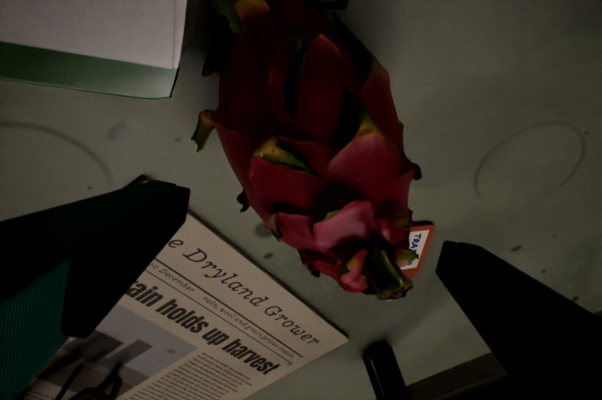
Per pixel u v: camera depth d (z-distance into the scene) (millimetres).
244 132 192
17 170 252
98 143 250
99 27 156
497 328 50
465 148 294
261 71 188
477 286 56
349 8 229
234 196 287
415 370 450
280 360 396
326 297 362
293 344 385
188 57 230
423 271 362
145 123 247
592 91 285
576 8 251
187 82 237
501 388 2071
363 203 187
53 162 252
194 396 405
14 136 240
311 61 185
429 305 391
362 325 393
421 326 407
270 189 193
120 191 59
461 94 270
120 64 164
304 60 182
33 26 153
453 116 278
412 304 386
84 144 249
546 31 255
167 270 309
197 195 281
